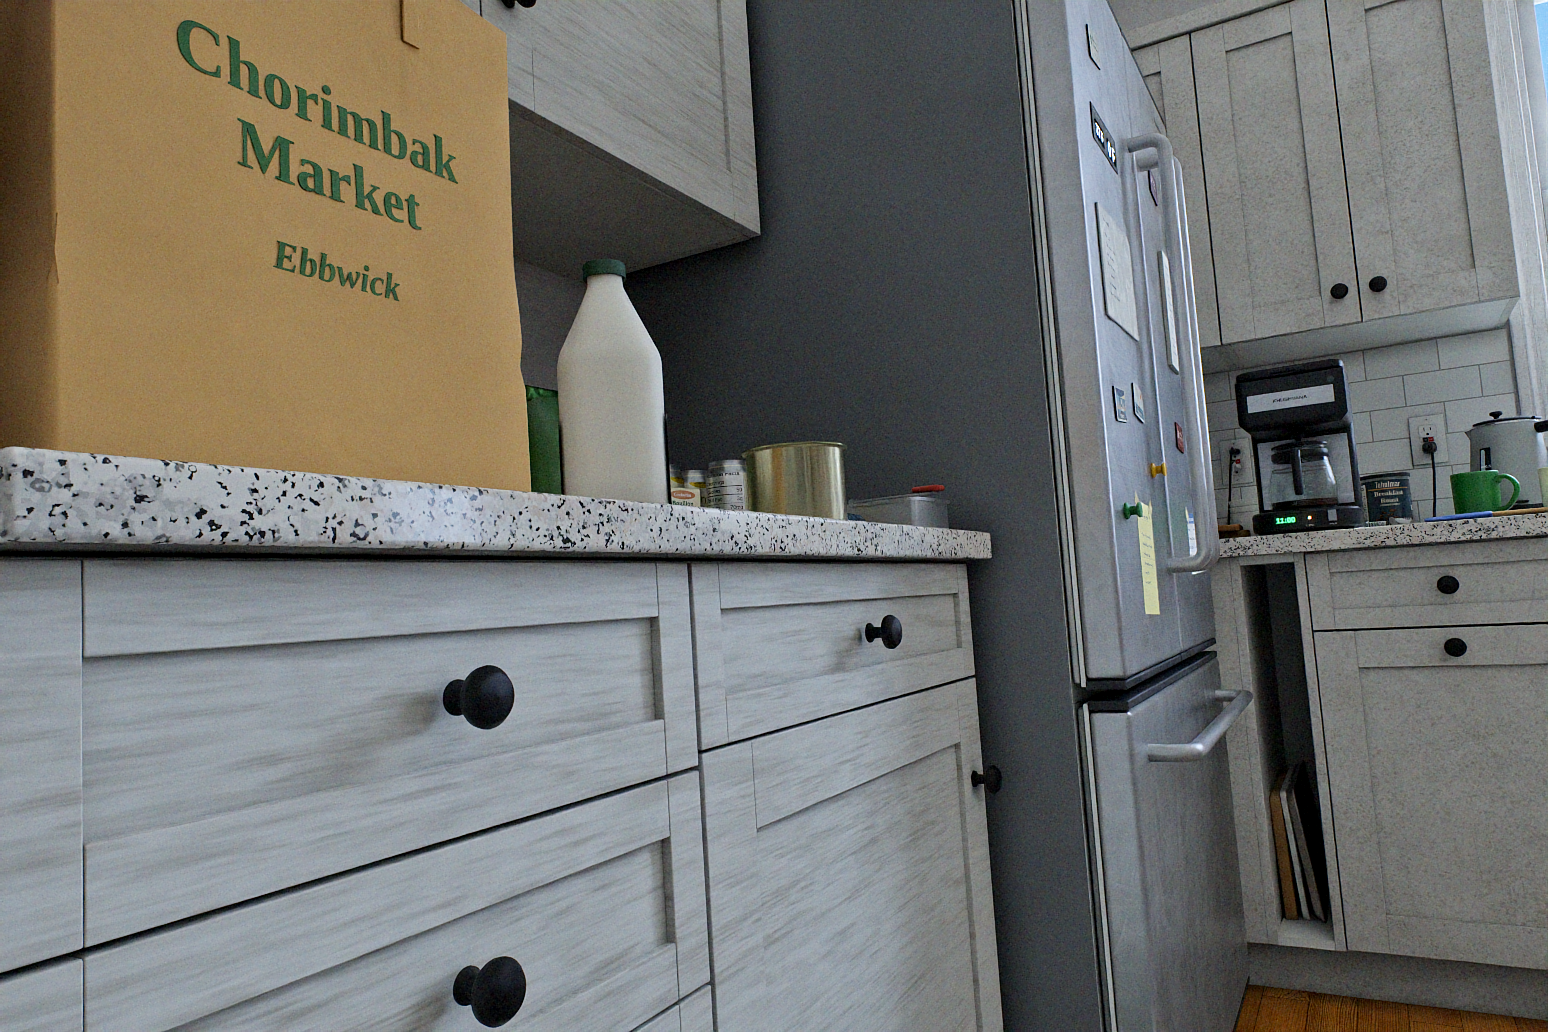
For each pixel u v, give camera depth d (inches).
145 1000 16.02
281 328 20.91
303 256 21.56
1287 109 90.92
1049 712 49.11
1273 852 81.68
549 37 43.85
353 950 19.25
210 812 17.49
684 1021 27.70
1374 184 86.96
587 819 25.18
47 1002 14.86
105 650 16.01
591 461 35.78
